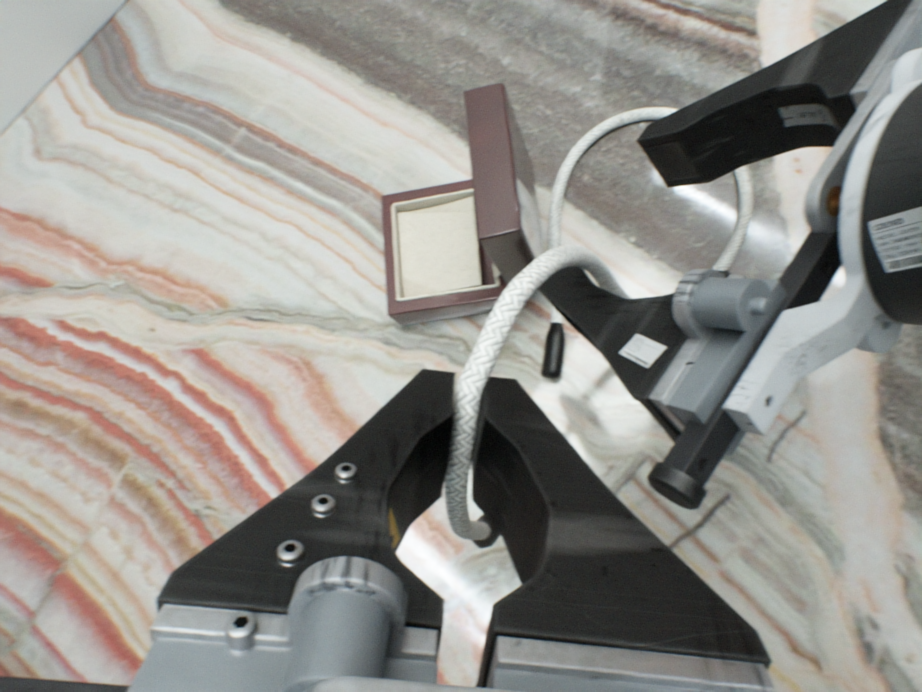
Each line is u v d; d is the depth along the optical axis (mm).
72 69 459
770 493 290
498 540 309
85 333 394
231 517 342
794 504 287
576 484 121
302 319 365
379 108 394
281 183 394
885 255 128
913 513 276
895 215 124
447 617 305
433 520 318
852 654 267
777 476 291
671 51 362
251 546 97
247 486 345
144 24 456
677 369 147
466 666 297
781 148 208
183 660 82
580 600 95
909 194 121
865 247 131
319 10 425
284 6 433
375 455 122
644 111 348
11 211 434
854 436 289
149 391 374
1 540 367
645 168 346
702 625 94
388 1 415
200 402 365
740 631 93
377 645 75
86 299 401
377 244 368
